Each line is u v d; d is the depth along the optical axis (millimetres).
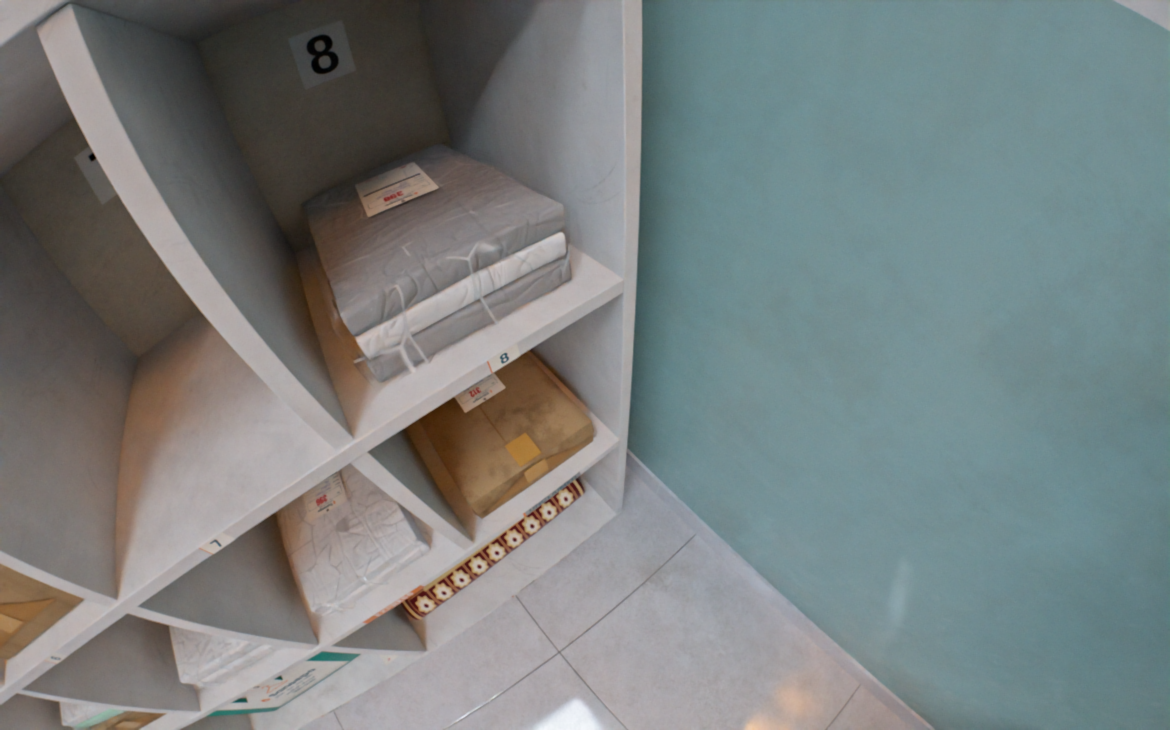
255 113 332
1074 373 172
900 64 190
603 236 364
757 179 353
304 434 275
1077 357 167
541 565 861
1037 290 182
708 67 318
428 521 408
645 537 974
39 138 135
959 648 361
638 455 1023
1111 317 134
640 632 813
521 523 858
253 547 423
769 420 530
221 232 183
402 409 289
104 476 217
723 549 881
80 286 257
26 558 91
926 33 161
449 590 770
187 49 199
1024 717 250
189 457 258
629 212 324
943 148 200
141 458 254
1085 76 90
